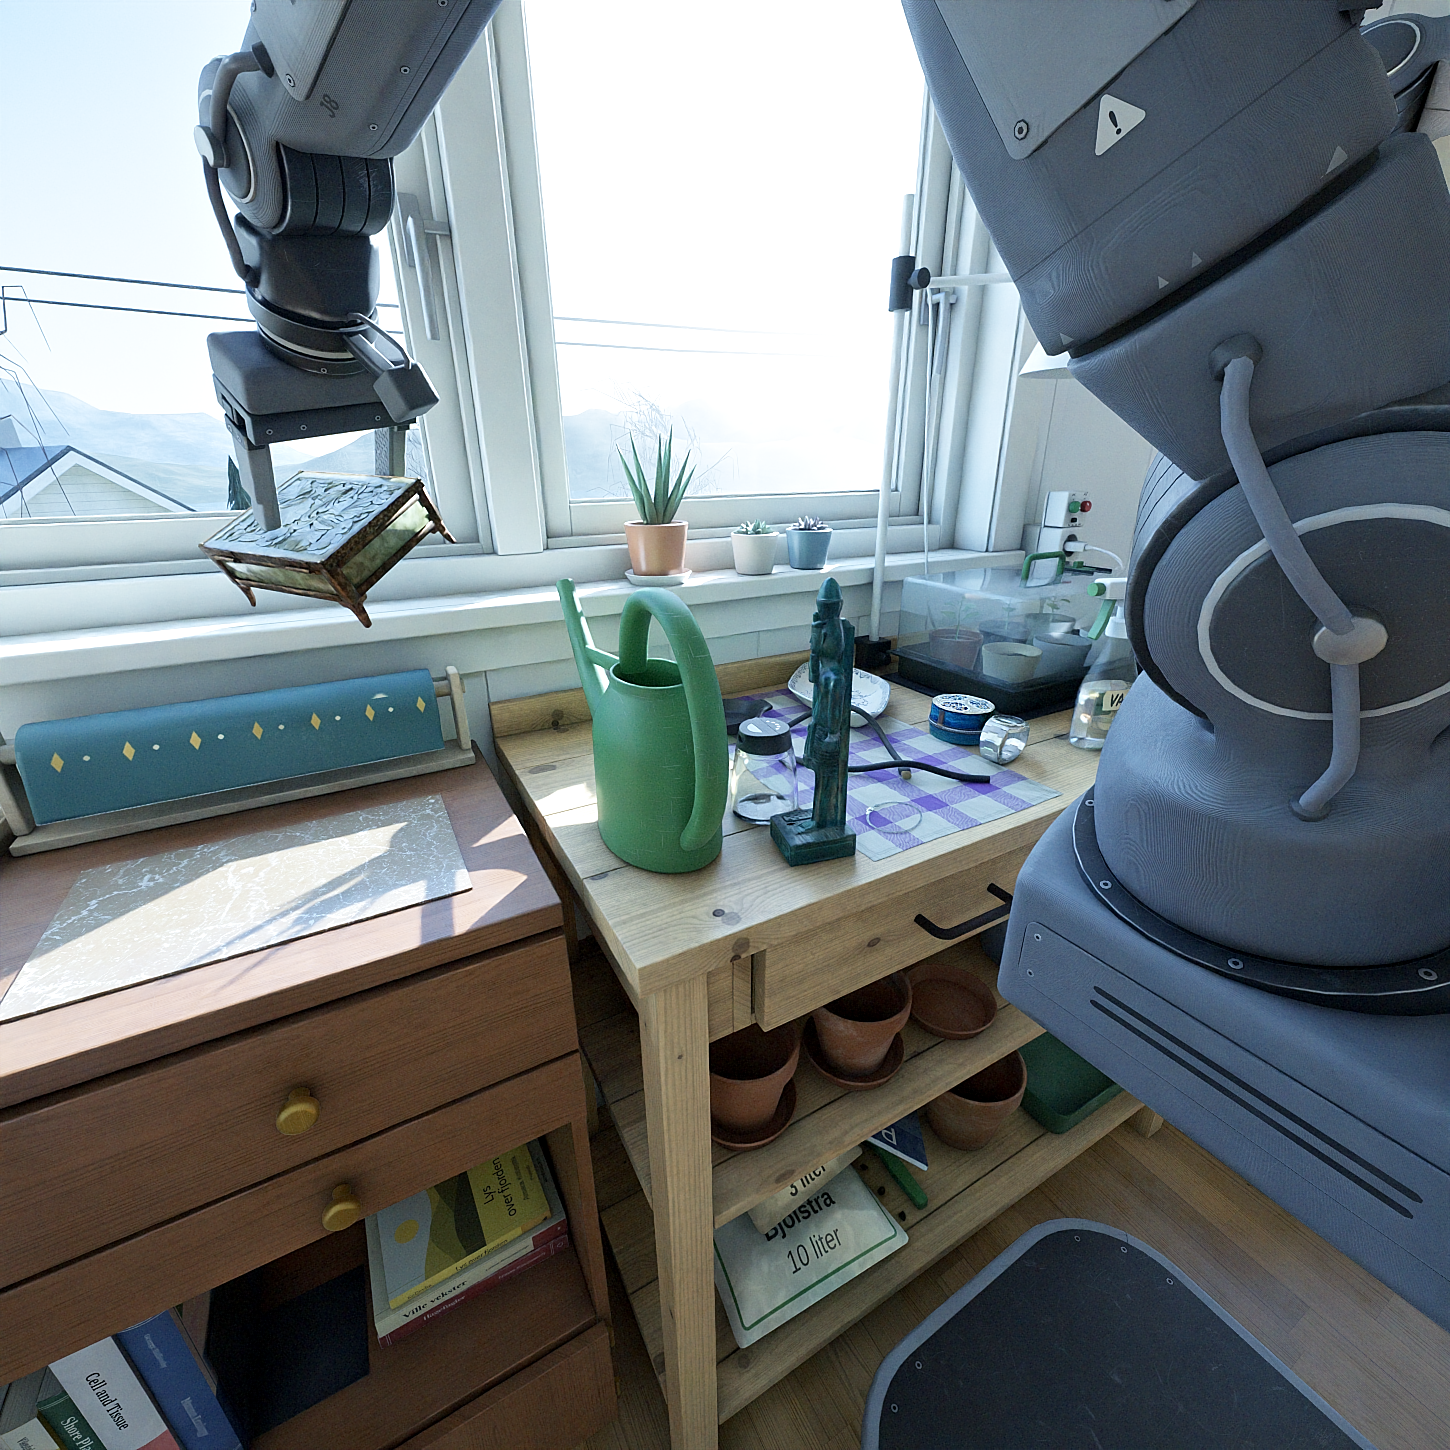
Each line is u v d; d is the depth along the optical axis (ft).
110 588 2.301
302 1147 1.594
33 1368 1.453
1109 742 1.012
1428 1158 0.702
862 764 2.511
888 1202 3.274
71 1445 1.820
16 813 1.982
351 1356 2.356
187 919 1.683
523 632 2.763
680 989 1.691
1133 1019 0.958
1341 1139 0.763
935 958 3.182
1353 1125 0.750
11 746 1.957
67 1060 1.305
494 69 2.423
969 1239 3.536
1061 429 3.958
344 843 2.015
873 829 2.069
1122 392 0.648
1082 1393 2.322
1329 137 0.513
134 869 1.896
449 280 2.562
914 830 2.060
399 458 1.704
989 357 3.702
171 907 1.730
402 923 1.672
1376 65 0.512
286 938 1.611
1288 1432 2.224
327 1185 1.662
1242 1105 0.850
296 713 2.208
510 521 2.861
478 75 2.331
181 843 2.039
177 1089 1.409
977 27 0.547
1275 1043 0.807
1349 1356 3.060
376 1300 2.377
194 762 2.080
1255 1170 0.857
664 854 1.820
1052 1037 4.182
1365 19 3.179
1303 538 0.598
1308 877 0.763
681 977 1.590
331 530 1.583
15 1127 1.285
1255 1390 2.324
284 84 0.946
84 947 1.588
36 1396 1.774
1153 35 0.501
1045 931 1.059
